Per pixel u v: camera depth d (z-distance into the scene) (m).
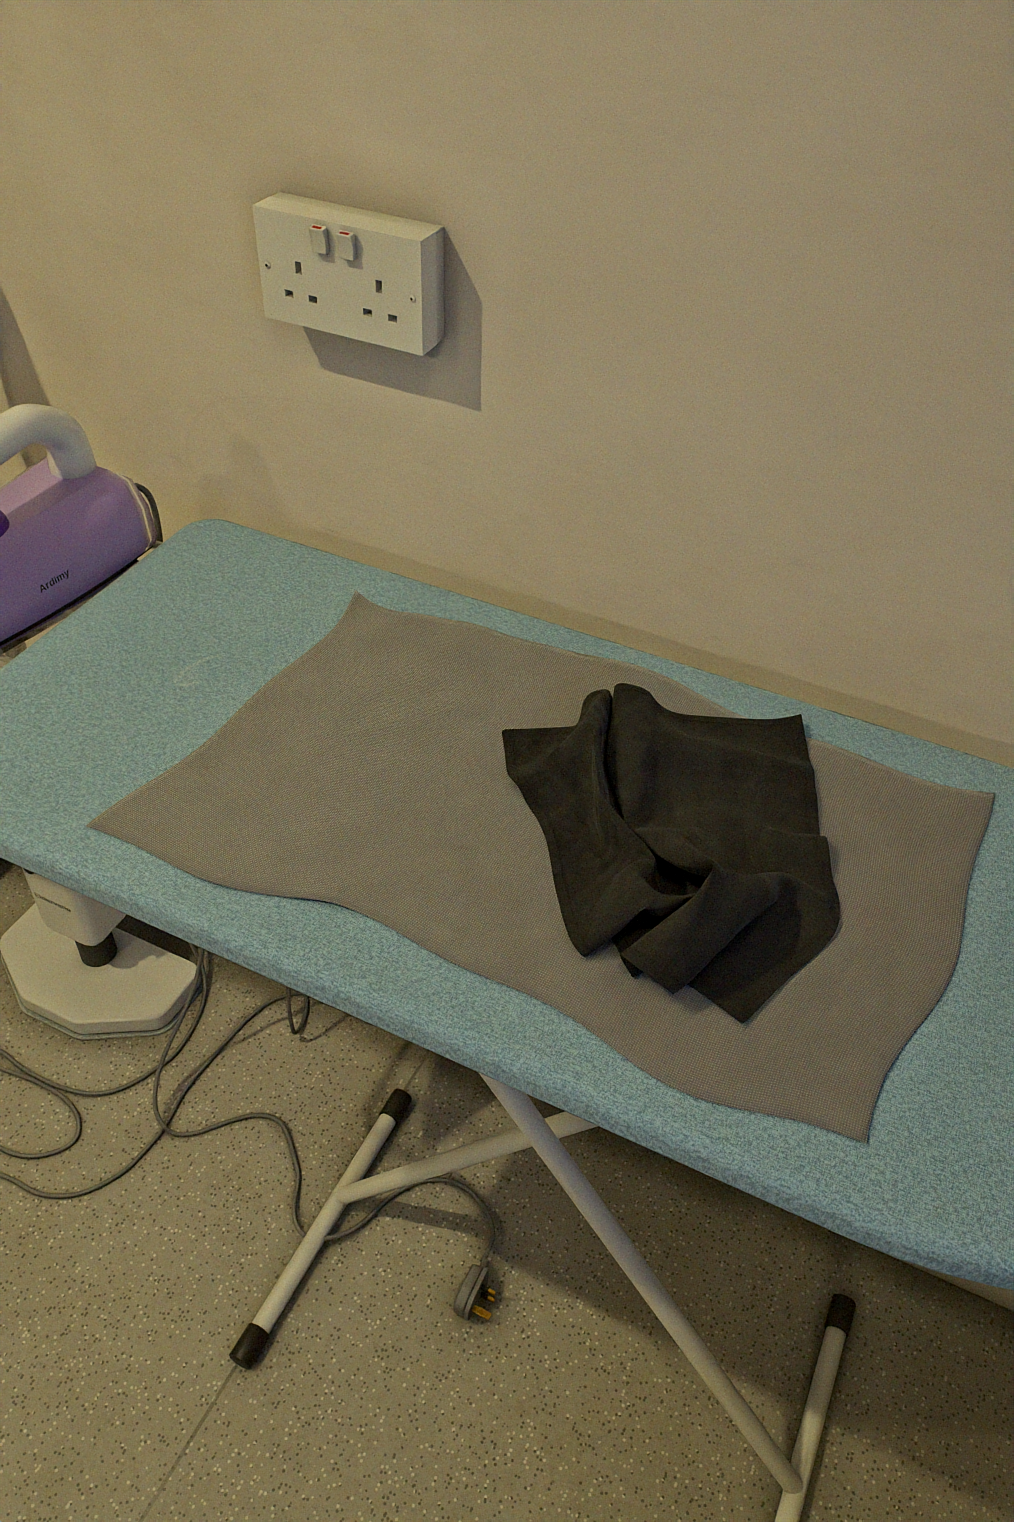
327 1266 1.409
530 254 0.841
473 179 0.825
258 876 0.711
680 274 0.802
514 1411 1.299
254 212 0.878
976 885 0.727
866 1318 1.385
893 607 0.890
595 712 0.783
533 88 0.768
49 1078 1.580
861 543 0.869
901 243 0.728
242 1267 1.405
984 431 0.778
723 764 0.782
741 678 0.998
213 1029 1.645
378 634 0.888
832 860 0.737
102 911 1.575
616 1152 1.529
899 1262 1.435
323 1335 1.351
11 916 1.778
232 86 0.862
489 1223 1.441
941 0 0.642
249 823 0.744
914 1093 0.619
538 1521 1.223
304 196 0.893
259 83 0.851
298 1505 1.227
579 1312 1.379
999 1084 0.624
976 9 0.638
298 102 0.847
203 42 0.850
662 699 0.846
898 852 0.744
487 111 0.790
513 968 0.667
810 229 0.746
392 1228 1.445
